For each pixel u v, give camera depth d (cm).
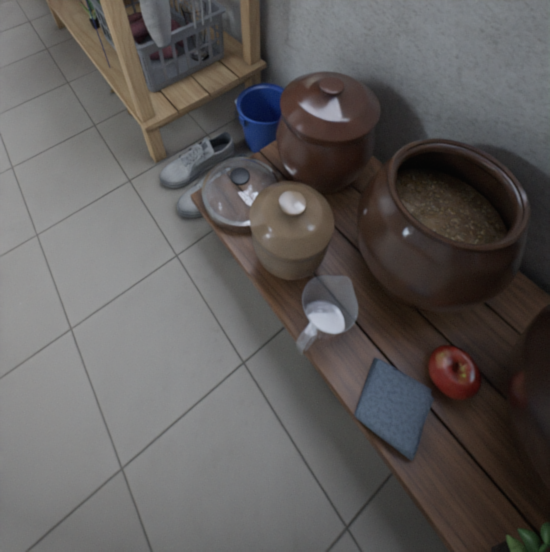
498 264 59.1
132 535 71.5
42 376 90.4
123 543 70.9
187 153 124.8
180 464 77.7
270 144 112.0
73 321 98.2
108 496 75.4
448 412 67.6
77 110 152.1
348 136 79.2
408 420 64.8
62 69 171.3
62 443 81.6
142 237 112.4
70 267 108.0
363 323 78.2
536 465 52.5
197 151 122.6
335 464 75.8
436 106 84.2
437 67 79.7
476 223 70.9
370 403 66.9
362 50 95.1
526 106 68.3
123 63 102.1
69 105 154.5
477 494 60.5
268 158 108.6
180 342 92.8
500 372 70.8
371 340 76.6
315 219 73.0
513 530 57.6
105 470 78.1
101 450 80.3
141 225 115.1
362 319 78.7
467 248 57.5
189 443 79.8
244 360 89.1
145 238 112.1
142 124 116.4
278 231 72.2
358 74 100.1
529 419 51.9
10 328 98.3
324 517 71.0
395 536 68.7
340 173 85.5
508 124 72.5
